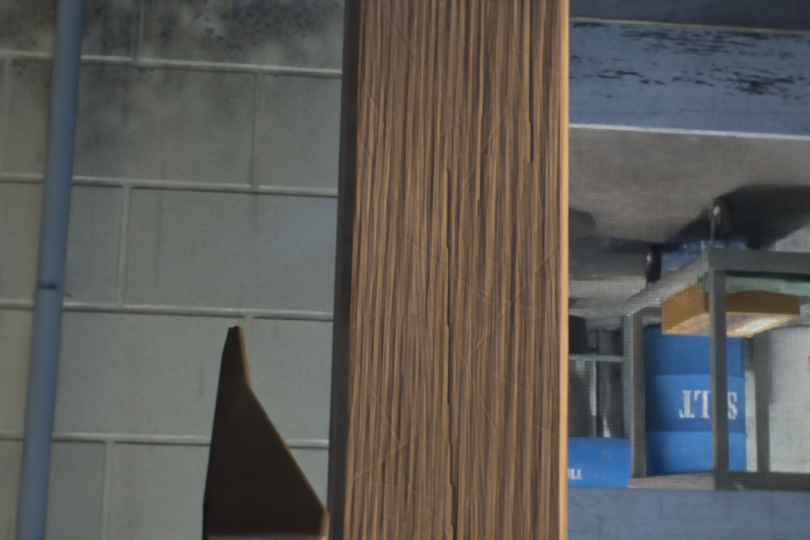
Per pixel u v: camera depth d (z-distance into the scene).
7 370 1.983
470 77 0.806
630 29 2.378
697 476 3.579
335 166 2.096
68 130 2.005
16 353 1.989
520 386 0.774
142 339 2.013
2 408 1.972
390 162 0.791
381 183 0.788
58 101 2.009
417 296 0.777
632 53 2.370
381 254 0.779
